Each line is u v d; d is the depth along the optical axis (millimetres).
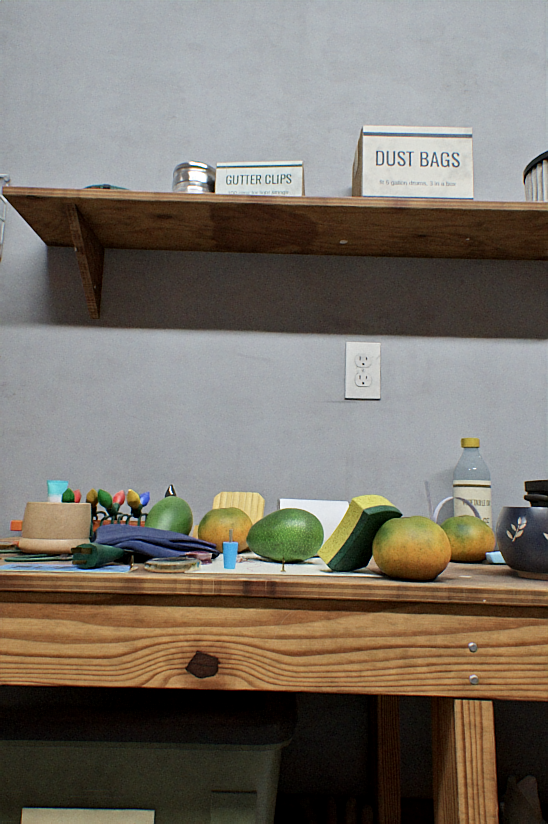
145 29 1261
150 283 1168
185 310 1160
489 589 573
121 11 1267
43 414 1124
